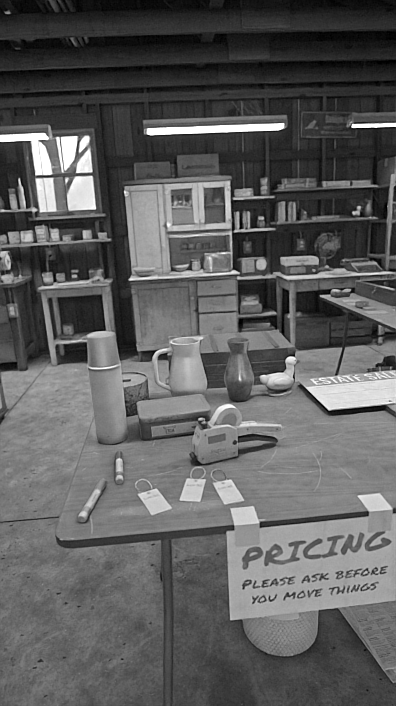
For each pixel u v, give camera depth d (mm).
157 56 3628
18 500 2296
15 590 1709
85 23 3006
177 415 1233
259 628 1392
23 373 4415
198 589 1672
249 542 883
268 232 4886
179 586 1690
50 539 1989
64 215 4641
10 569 1819
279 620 1352
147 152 4662
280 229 4888
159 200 4412
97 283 4488
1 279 4311
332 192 4827
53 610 1609
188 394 1421
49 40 4309
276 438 1175
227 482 1014
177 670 1364
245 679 1325
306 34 4485
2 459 2729
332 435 1211
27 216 4648
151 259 4568
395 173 4445
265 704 1251
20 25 2977
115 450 1193
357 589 940
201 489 992
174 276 4330
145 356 4776
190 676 1344
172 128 3750
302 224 4893
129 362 4591
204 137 4671
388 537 910
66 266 4908
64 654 1435
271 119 3808
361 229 5070
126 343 5200
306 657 1383
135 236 4493
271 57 3701
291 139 4749
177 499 964
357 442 1166
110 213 4780
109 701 1281
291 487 984
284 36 4473
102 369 1164
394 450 1115
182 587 1685
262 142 4732
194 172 4397
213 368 2927
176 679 1337
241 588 913
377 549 916
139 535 861
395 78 4383
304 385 1524
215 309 4474
